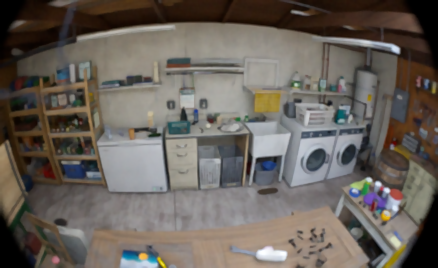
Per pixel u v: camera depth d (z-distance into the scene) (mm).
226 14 2541
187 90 3112
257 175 3220
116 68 2822
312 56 3236
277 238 1404
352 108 3529
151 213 2592
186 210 2701
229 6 2342
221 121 3109
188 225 2441
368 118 3239
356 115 3380
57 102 238
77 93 2728
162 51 2863
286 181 3323
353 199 1613
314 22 2073
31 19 803
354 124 3070
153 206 2727
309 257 1178
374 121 3410
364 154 3735
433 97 1769
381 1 1552
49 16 1033
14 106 2211
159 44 2818
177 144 2793
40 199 2369
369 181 1561
